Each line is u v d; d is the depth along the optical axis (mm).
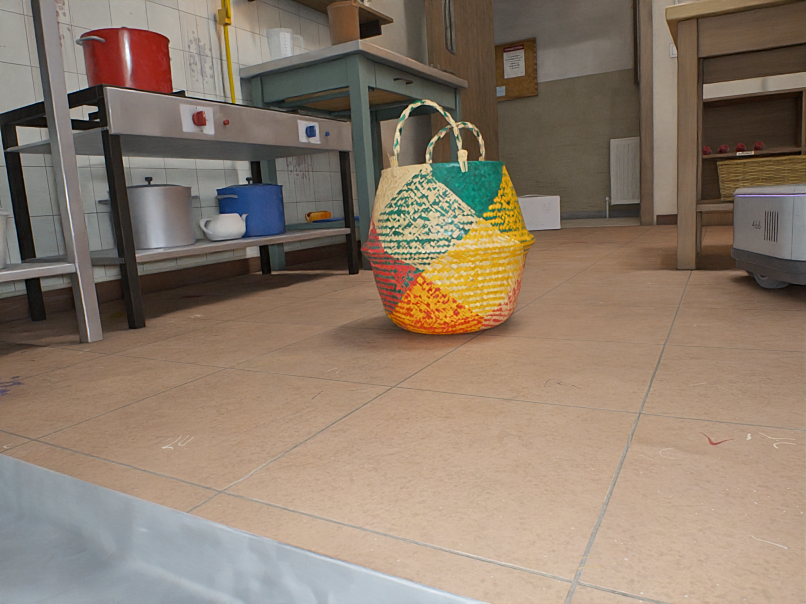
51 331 1448
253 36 2515
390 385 833
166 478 578
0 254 1206
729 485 489
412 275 1064
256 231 1974
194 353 1109
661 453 559
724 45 1628
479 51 4071
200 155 2015
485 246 1024
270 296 1801
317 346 1100
